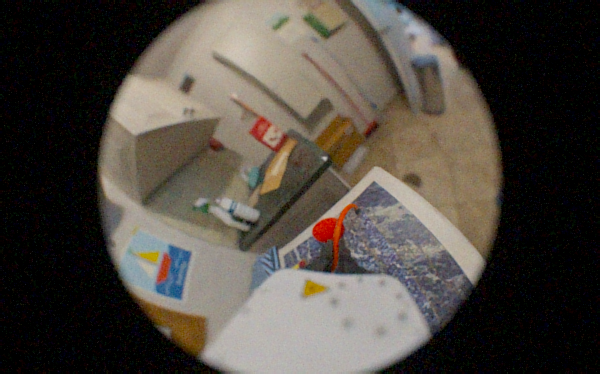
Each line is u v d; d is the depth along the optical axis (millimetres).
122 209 138
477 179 256
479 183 238
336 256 124
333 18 498
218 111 929
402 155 857
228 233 493
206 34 402
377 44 723
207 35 415
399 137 940
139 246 146
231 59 586
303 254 260
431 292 55
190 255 293
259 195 595
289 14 476
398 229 137
